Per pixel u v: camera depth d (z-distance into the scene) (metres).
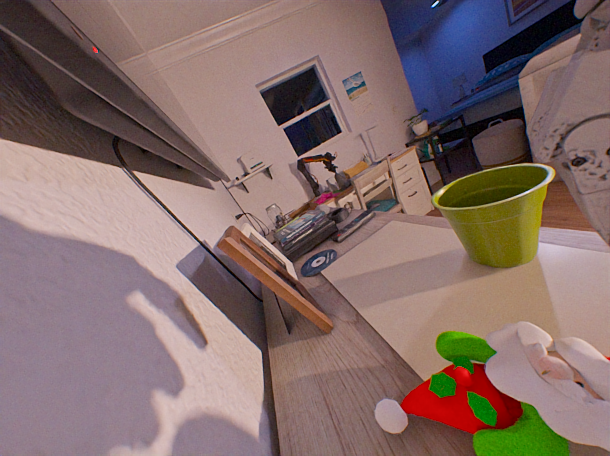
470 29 4.062
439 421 0.172
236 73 1.885
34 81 0.233
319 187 2.296
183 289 0.257
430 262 0.334
